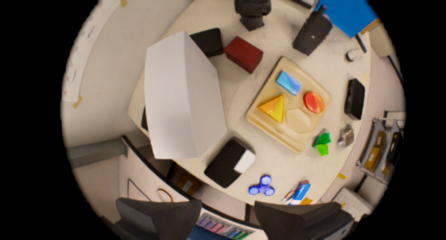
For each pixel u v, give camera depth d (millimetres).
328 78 288
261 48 312
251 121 292
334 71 285
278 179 302
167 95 135
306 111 284
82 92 140
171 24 361
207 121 183
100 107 233
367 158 845
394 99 824
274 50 308
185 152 132
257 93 313
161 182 344
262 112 301
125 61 272
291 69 284
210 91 228
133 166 363
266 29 311
